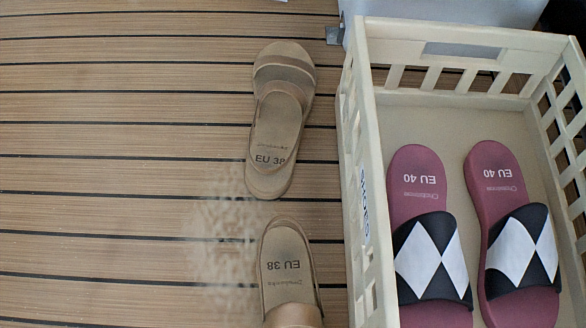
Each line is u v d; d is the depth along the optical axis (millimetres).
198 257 587
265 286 554
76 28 764
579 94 567
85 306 545
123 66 728
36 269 562
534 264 524
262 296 515
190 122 683
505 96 693
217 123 685
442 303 540
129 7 793
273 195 619
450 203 630
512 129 698
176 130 675
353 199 594
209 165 651
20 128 662
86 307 545
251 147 644
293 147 600
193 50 751
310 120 697
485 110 713
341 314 562
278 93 701
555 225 618
